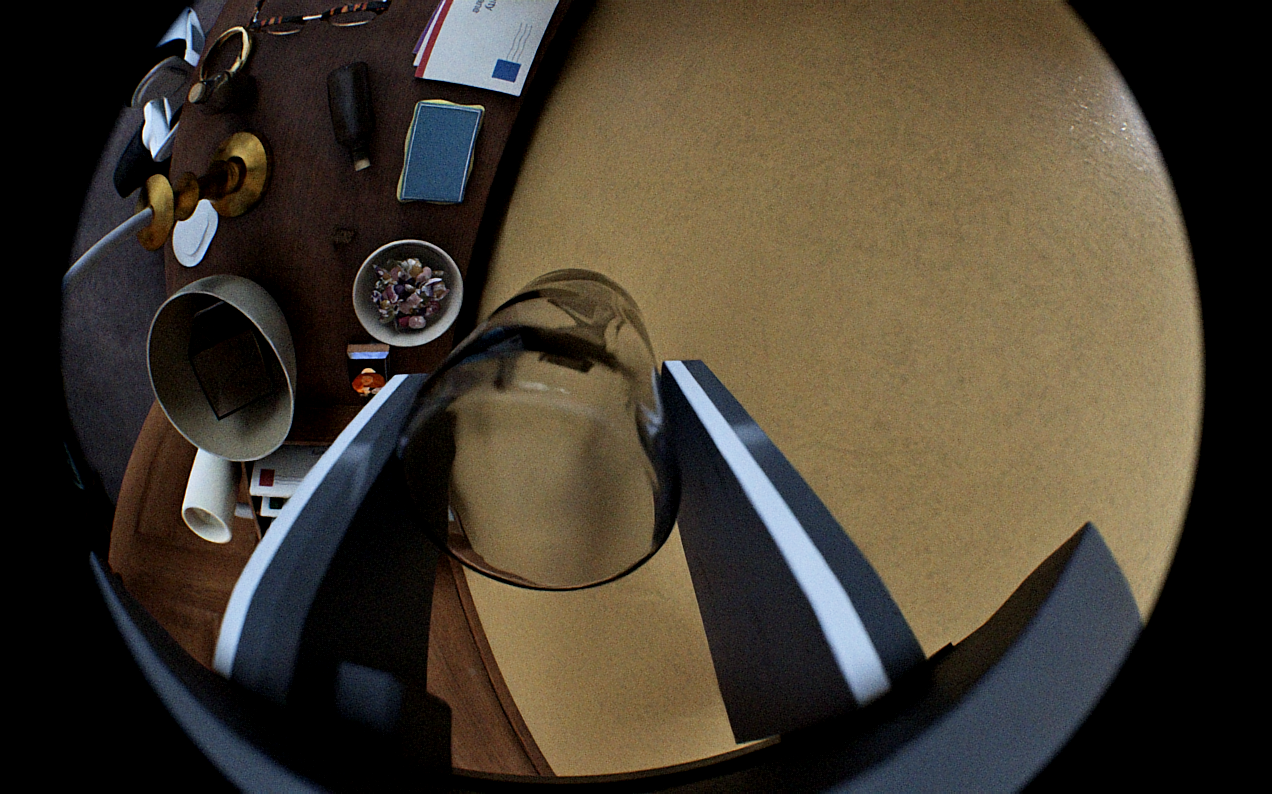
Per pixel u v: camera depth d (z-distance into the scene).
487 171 0.305
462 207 0.315
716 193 0.135
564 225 0.243
